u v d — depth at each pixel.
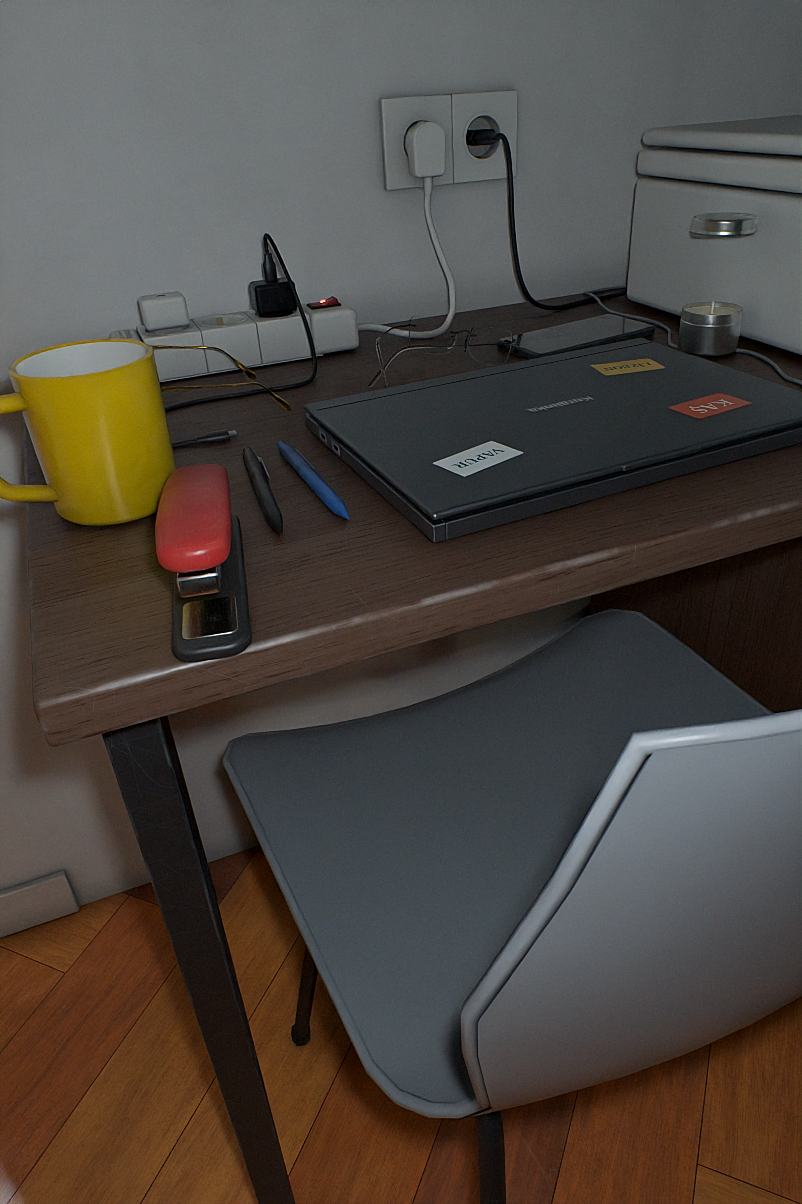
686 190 0.794
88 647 0.406
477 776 0.735
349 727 0.794
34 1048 1.012
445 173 0.875
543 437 0.550
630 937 0.318
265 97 0.786
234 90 0.773
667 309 0.861
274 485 0.558
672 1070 0.951
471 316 0.919
